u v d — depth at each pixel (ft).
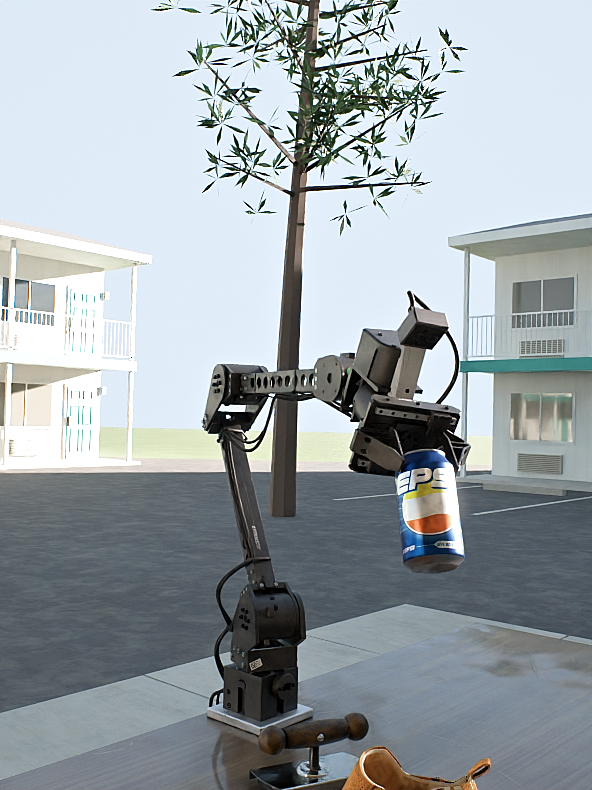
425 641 5.797
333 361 3.441
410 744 3.936
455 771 3.638
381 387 3.124
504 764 3.722
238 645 4.208
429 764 3.708
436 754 3.822
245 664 4.112
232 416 4.829
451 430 3.093
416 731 4.104
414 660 5.330
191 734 3.995
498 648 5.654
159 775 3.525
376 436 2.945
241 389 4.482
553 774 3.622
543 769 3.674
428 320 2.974
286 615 4.109
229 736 3.983
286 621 4.105
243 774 3.559
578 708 4.479
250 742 3.916
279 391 4.046
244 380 4.471
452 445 3.058
